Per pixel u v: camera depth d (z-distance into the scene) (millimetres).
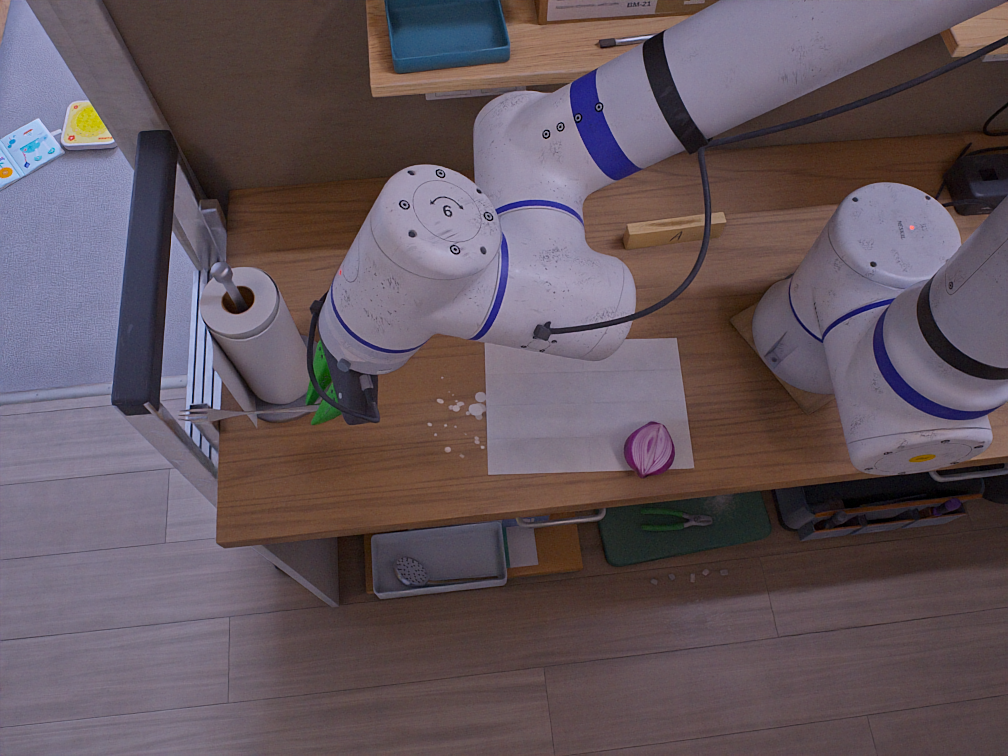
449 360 1204
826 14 575
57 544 1921
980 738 1775
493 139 733
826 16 575
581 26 905
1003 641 1863
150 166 1104
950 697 1810
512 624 1864
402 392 1181
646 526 1923
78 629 1840
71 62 1038
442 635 1851
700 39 623
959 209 1324
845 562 1935
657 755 1753
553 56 885
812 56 594
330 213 1310
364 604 1876
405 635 1849
